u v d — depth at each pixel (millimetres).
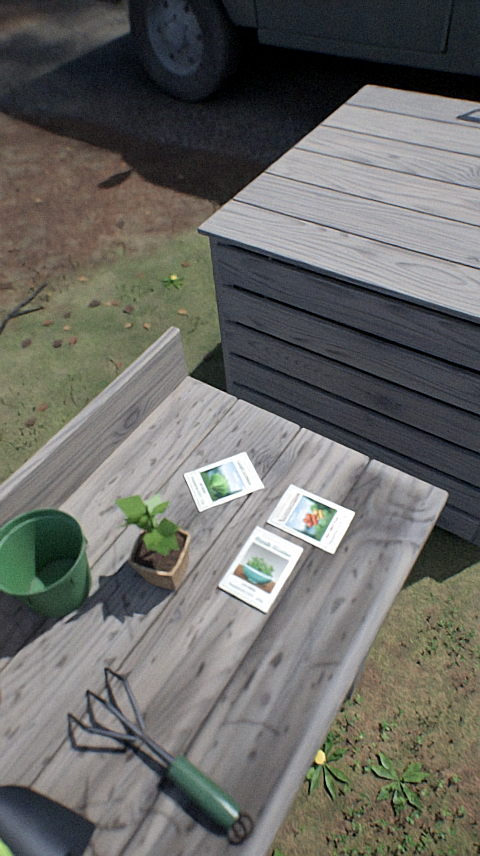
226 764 728
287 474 998
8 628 858
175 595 871
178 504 974
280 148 3588
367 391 1607
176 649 821
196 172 3470
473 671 1591
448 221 1484
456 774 1428
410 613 1700
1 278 2909
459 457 1577
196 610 855
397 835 1377
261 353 1759
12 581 844
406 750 1483
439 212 1513
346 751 1489
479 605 1703
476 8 2818
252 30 4920
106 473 1026
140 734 733
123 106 4133
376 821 1380
